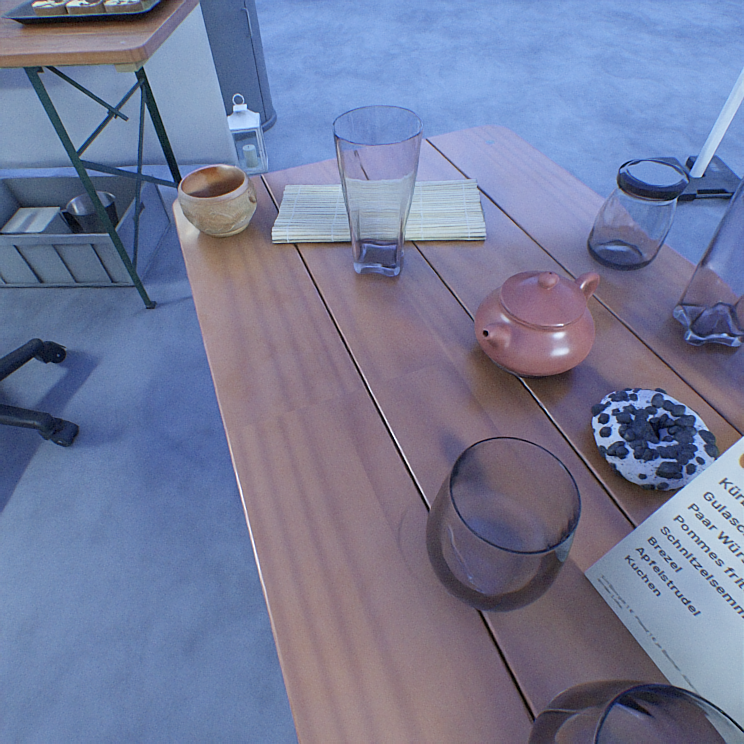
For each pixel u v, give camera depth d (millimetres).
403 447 377
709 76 2696
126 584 1070
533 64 2929
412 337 452
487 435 380
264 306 489
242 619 1014
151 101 1660
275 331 465
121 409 1384
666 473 320
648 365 418
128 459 1276
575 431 379
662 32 3204
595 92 2629
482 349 439
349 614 302
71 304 1690
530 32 3323
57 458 1288
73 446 1310
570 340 377
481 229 538
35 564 1108
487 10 3691
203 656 973
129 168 2312
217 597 1044
